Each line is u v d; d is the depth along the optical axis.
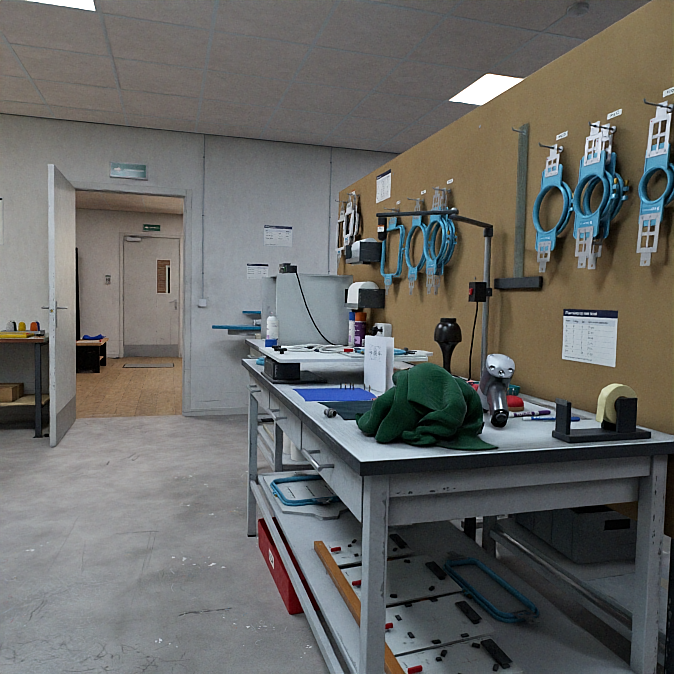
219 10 3.084
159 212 10.586
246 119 4.959
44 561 2.472
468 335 2.232
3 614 2.058
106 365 9.383
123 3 3.031
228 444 4.505
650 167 1.352
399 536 1.968
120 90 4.315
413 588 1.644
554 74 1.740
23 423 5.082
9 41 3.519
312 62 3.735
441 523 2.214
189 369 5.517
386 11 3.058
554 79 1.740
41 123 5.047
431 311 2.547
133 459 4.038
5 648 1.862
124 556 2.536
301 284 3.321
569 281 1.671
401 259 2.811
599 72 1.558
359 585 1.660
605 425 1.307
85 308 10.412
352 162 5.879
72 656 1.828
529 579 2.402
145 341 10.743
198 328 5.534
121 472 3.736
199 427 5.070
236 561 2.510
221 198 5.526
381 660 1.125
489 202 2.090
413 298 2.736
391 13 3.078
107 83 4.182
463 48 3.483
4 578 2.318
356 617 1.519
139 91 4.328
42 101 4.605
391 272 3.008
